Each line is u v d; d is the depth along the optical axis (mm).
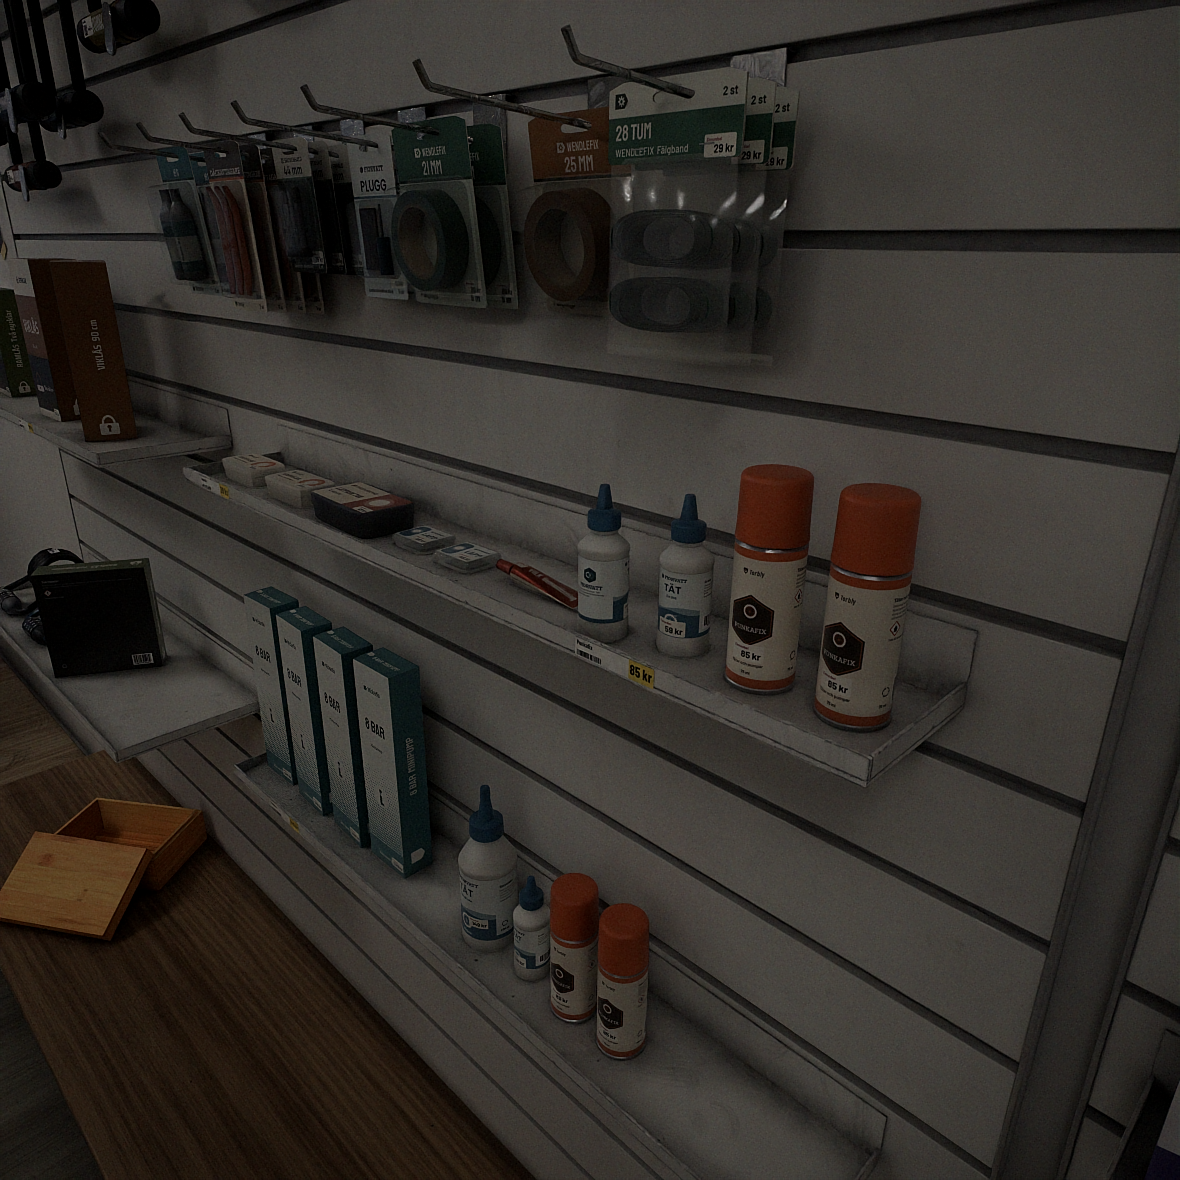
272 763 1161
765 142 473
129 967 1418
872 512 453
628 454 674
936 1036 608
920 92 460
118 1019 1323
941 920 581
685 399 622
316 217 785
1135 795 492
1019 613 503
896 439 518
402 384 865
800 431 562
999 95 435
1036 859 523
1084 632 481
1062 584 473
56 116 1142
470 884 845
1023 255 445
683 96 482
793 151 487
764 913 707
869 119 482
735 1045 760
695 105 469
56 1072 1238
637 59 578
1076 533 461
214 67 965
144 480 1473
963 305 472
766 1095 727
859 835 611
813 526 574
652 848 782
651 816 764
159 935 1484
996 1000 567
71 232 1417
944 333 483
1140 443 430
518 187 684
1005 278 454
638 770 761
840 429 542
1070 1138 552
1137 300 416
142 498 1503
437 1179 1101
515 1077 1071
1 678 2774
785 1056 718
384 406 898
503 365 766
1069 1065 563
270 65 886
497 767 921
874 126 481
